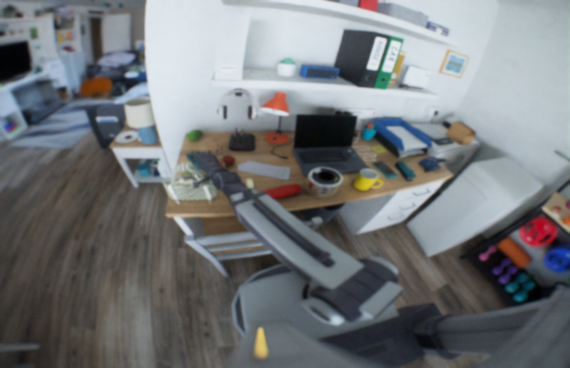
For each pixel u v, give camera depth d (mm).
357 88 940
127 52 3330
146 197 1284
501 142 1282
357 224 1249
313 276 285
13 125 1308
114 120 1412
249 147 1037
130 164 1569
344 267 306
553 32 754
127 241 885
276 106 902
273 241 364
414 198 1101
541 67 917
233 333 511
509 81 1186
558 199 693
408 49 1166
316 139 1106
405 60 1214
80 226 830
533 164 1007
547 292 447
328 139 1126
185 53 856
